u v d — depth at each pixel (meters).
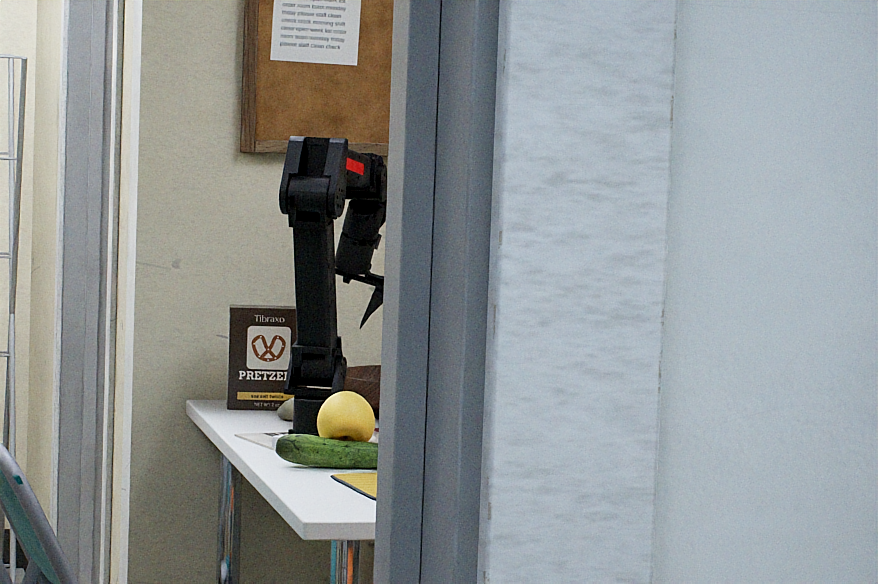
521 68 0.889
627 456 0.911
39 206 6.315
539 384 0.901
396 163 0.956
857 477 0.945
